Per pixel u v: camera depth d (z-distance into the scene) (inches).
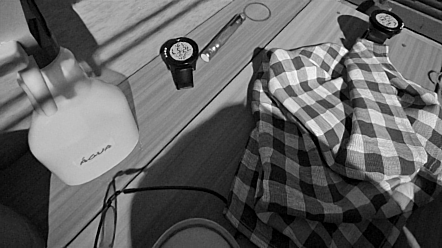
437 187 11.12
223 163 12.39
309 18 20.15
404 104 14.08
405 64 17.05
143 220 10.73
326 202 10.26
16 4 5.36
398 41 18.57
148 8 14.89
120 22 13.77
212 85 15.54
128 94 14.97
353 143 11.41
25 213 10.81
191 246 8.16
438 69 16.81
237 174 11.65
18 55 4.89
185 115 14.12
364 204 10.03
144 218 10.78
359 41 17.10
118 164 12.26
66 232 10.39
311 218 9.73
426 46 18.27
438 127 12.29
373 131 11.76
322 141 11.59
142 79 15.74
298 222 10.04
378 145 11.29
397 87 14.60
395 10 63.24
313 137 12.52
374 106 12.87
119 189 11.55
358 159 11.03
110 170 12.06
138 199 11.26
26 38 5.16
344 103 13.64
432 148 11.72
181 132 13.43
